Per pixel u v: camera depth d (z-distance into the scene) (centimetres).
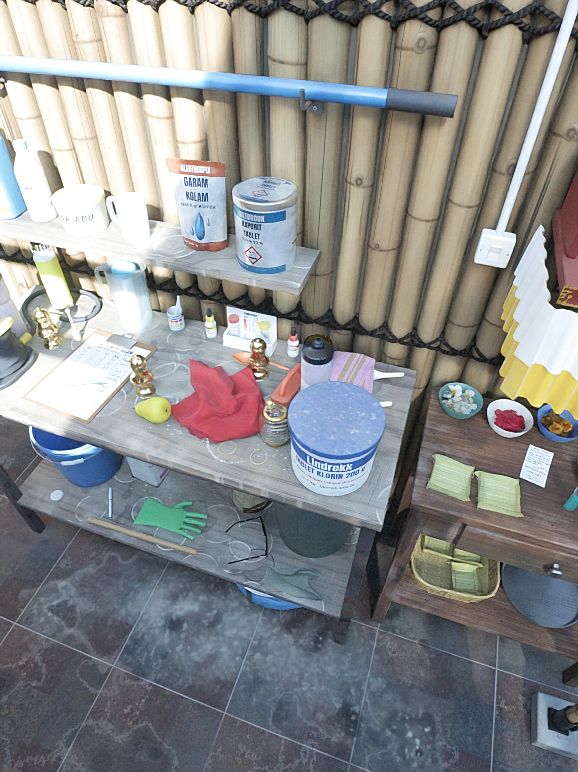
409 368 139.4
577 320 76.8
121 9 99.8
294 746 142.6
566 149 89.1
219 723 146.5
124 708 148.9
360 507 104.5
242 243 108.2
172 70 97.6
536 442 123.7
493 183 98.9
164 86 107.9
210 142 111.6
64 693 151.4
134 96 111.4
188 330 146.2
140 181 124.9
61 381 129.9
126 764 138.8
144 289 151.1
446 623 167.9
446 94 85.8
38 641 162.1
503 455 120.7
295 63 94.9
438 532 118.7
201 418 117.5
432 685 154.3
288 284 109.3
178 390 128.6
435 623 167.9
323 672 156.8
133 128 115.7
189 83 97.5
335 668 157.7
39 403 124.3
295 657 160.0
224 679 155.1
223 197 110.8
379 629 166.4
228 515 170.3
